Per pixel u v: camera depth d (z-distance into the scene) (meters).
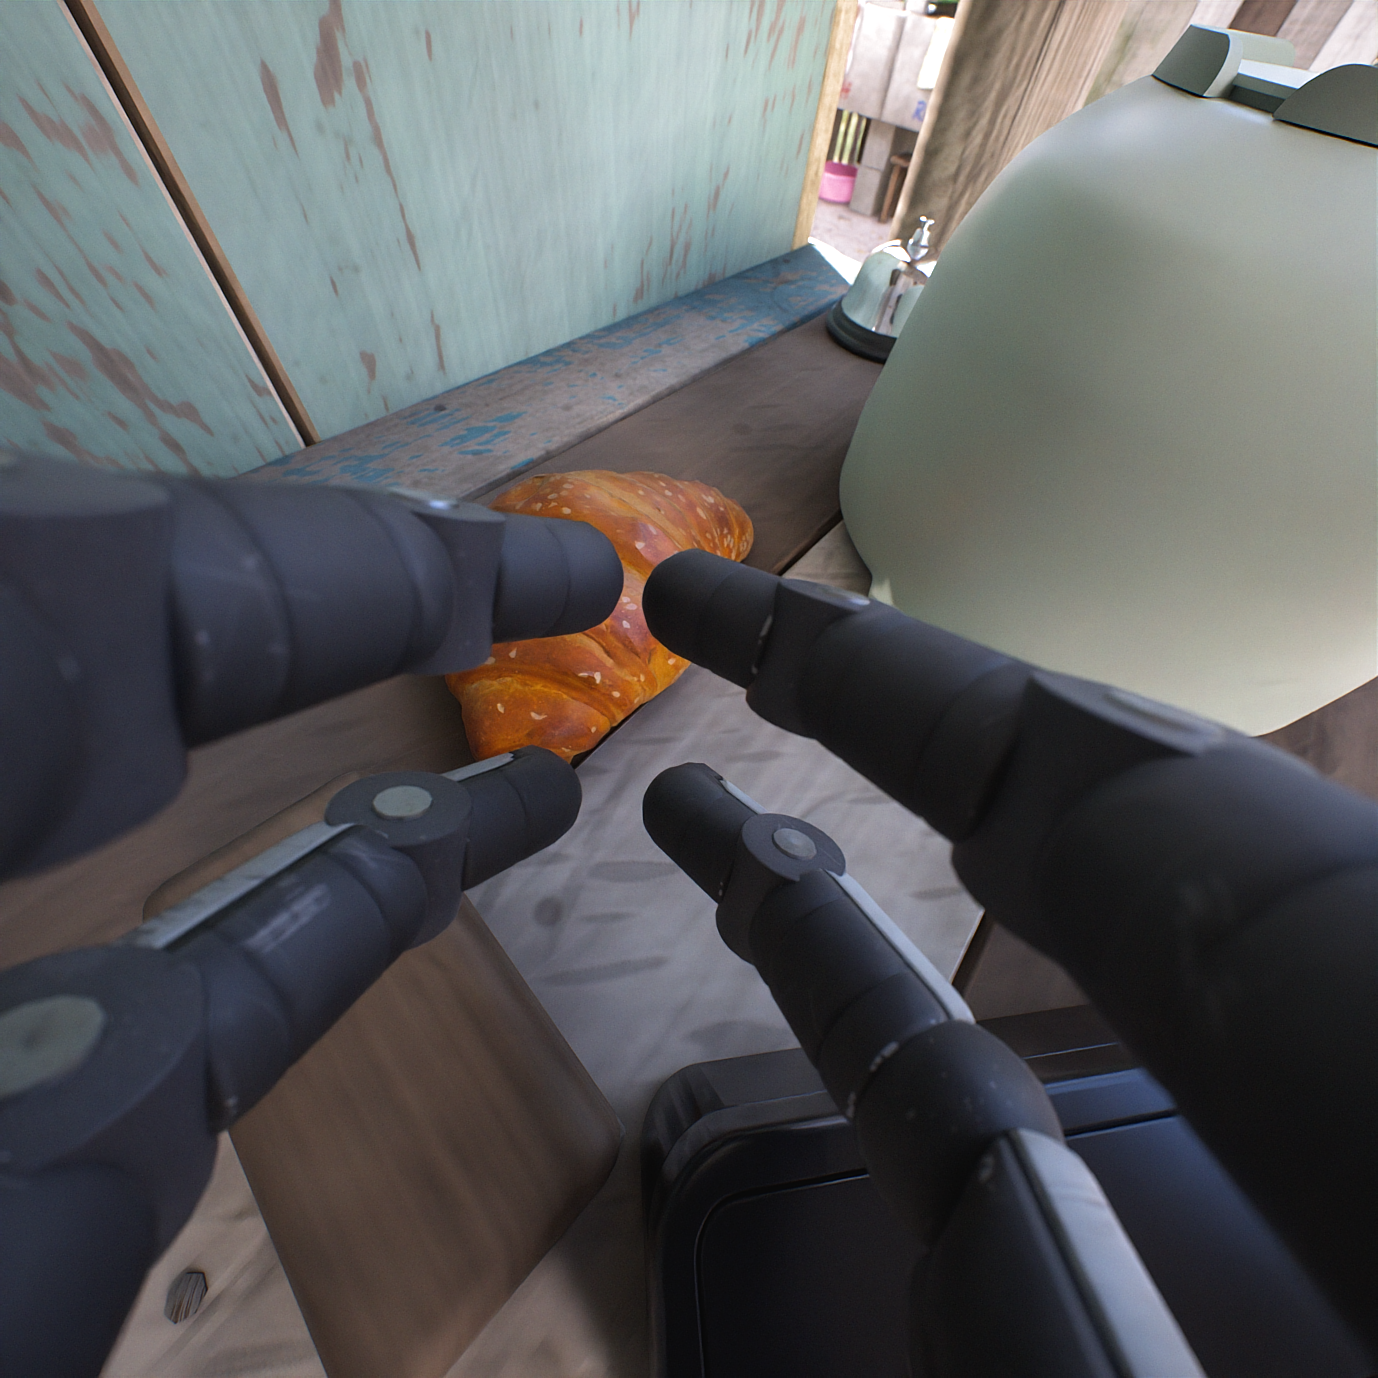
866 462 0.219
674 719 0.182
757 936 0.072
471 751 0.154
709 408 0.291
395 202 0.219
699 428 0.279
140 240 0.173
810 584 0.070
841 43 0.356
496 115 0.229
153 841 0.144
